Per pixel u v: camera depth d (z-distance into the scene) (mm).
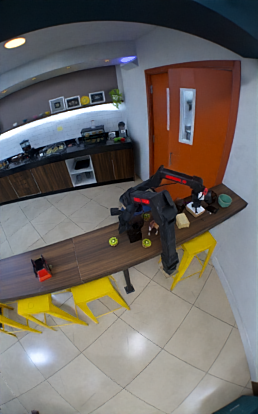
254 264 967
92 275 799
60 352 1095
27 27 214
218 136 1138
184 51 909
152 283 1668
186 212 1068
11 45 723
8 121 2491
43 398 602
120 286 1690
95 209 2765
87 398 680
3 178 2775
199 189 785
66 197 3154
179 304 1420
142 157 2902
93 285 1011
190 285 1563
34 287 750
